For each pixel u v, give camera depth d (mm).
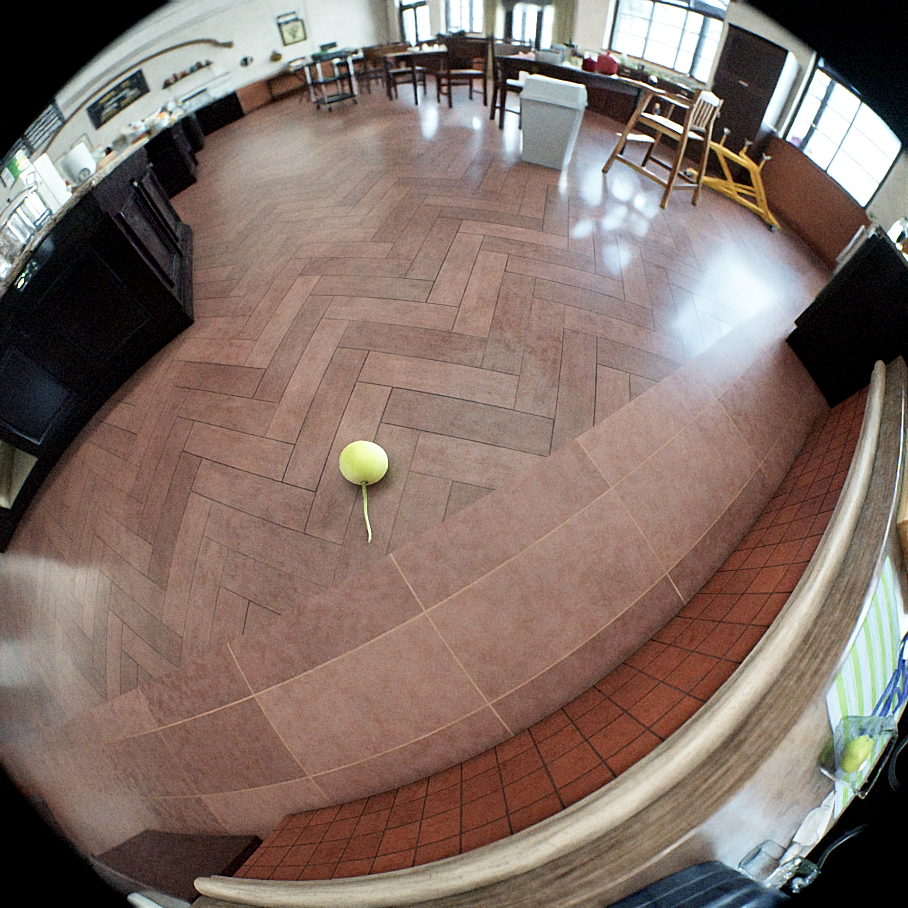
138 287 833
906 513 219
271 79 3162
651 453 938
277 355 1075
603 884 138
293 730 692
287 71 3284
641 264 1225
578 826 252
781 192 1531
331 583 837
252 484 925
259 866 281
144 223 809
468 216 1321
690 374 1032
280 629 792
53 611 716
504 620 804
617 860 170
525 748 610
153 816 425
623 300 1140
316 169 1652
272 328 1120
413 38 3148
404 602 822
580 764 448
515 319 1097
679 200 1529
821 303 815
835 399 955
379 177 1516
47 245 333
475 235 1264
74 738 472
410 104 2334
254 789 597
